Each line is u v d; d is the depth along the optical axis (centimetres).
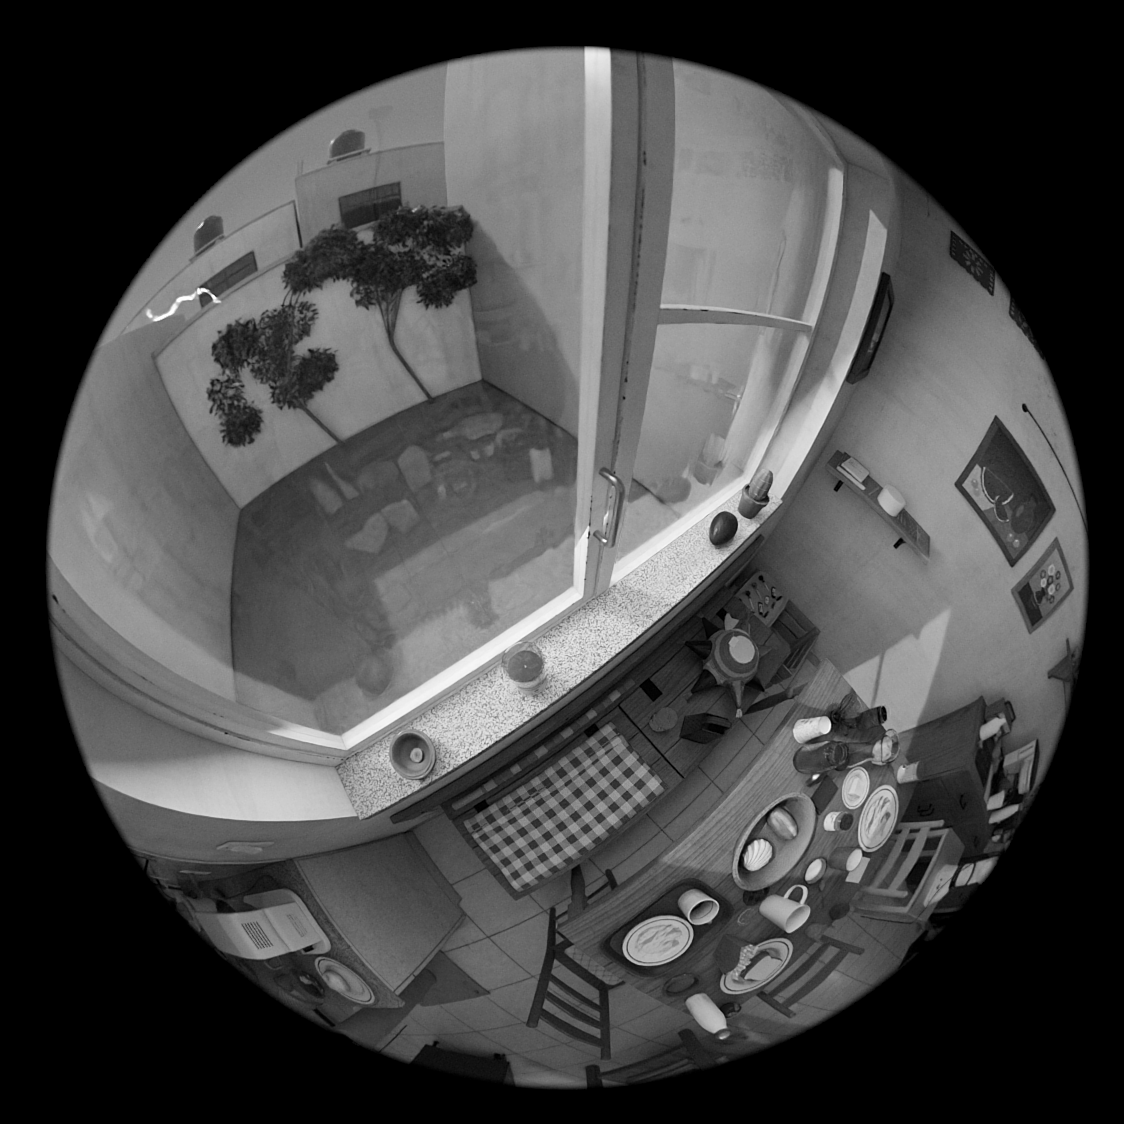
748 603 151.5
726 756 132.7
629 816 84.1
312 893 33.6
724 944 35.0
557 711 74.9
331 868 48.8
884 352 55.3
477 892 93.9
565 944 56.1
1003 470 27.6
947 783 43.6
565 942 56.8
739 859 52.6
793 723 75.1
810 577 137.4
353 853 63.7
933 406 48.5
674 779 92.3
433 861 101.5
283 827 23.7
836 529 112.9
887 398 64.7
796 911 33.6
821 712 75.7
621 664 80.7
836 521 111.3
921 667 86.9
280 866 33.7
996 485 33.0
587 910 49.5
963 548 56.1
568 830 82.4
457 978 55.4
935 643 77.5
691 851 57.4
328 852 53.8
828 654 144.0
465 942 74.0
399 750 46.4
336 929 27.9
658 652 120.0
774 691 150.2
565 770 92.8
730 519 71.7
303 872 37.8
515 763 96.6
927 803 53.0
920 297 27.5
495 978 59.5
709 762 131.8
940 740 64.3
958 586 61.7
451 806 86.2
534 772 95.0
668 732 102.3
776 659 115.9
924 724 85.3
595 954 39.5
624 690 109.4
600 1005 30.7
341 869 52.2
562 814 85.9
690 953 35.7
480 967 63.8
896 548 87.5
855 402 77.7
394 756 44.7
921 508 70.7
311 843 37.7
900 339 46.3
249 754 24.8
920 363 44.5
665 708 98.2
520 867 73.5
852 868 36.7
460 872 99.7
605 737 99.4
